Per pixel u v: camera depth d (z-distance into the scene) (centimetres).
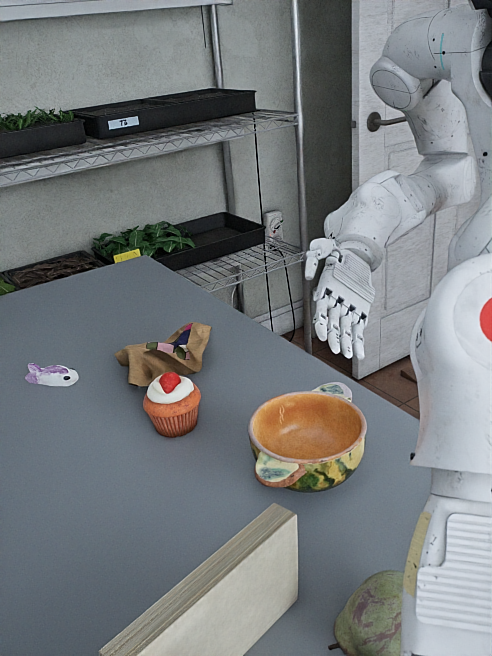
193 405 74.4
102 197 202.3
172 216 219.7
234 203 227.9
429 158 114.0
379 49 180.2
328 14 227.9
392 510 61.8
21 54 173.8
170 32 196.2
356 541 58.6
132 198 208.5
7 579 58.2
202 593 42.3
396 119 185.6
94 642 51.3
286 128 234.9
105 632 52.1
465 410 29.7
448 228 228.8
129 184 206.1
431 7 186.5
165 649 40.5
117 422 80.1
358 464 63.3
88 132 169.2
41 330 107.7
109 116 162.3
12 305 119.2
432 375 31.4
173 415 73.2
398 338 234.6
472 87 80.9
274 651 49.1
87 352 98.7
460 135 105.1
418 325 38.3
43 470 72.5
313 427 71.3
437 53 83.0
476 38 78.4
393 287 222.6
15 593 56.6
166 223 207.6
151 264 133.3
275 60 221.8
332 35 232.2
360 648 44.7
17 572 58.8
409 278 226.2
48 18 174.6
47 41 176.5
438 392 30.9
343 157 256.6
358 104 183.4
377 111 188.2
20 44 172.8
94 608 54.3
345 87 244.3
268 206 242.9
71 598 55.5
